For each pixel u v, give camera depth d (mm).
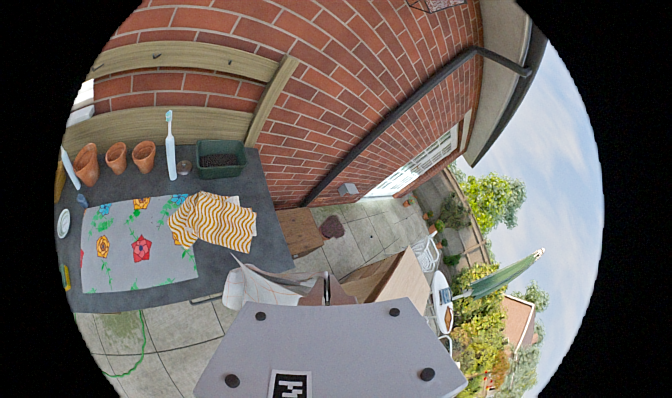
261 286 206
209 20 135
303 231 1266
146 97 190
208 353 589
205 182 434
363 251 2155
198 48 182
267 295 205
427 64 558
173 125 335
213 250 368
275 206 1473
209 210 389
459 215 4396
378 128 959
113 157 149
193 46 165
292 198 1488
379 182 2212
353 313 75
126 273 146
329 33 348
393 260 1366
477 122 1430
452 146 2448
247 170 574
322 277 136
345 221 2222
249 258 431
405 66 567
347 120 858
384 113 904
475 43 328
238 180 526
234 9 145
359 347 52
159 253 249
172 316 560
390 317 68
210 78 321
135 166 244
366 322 67
